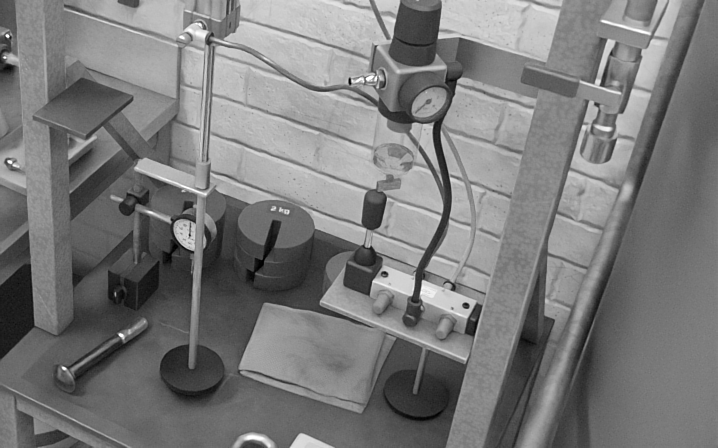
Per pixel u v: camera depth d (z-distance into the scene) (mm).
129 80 1844
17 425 1519
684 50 1316
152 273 1588
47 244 1446
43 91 1306
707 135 958
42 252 1460
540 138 1014
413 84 973
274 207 1657
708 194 958
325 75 1664
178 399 1457
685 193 995
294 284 1640
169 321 1573
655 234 1052
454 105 1580
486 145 1587
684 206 997
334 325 1571
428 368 1525
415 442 1419
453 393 1490
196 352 1439
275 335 1539
